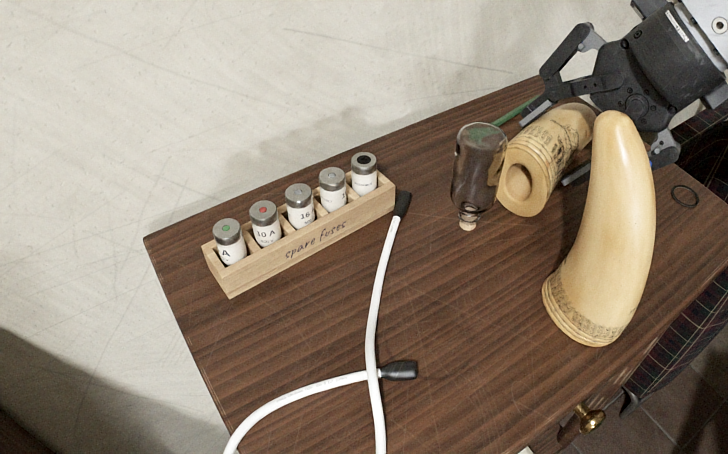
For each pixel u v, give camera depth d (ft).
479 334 1.286
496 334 1.282
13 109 1.170
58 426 1.981
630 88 1.261
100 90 1.280
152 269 1.756
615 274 1.070
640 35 1.161
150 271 1.756
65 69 1.192
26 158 1.267
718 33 1.004
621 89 1.277
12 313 1.526
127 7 1.187
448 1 1.723
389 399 1.175
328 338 1.297
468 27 1.849
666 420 3.533
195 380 2.294
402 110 1.938
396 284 1.406
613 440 3.477
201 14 1.307
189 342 1.297
